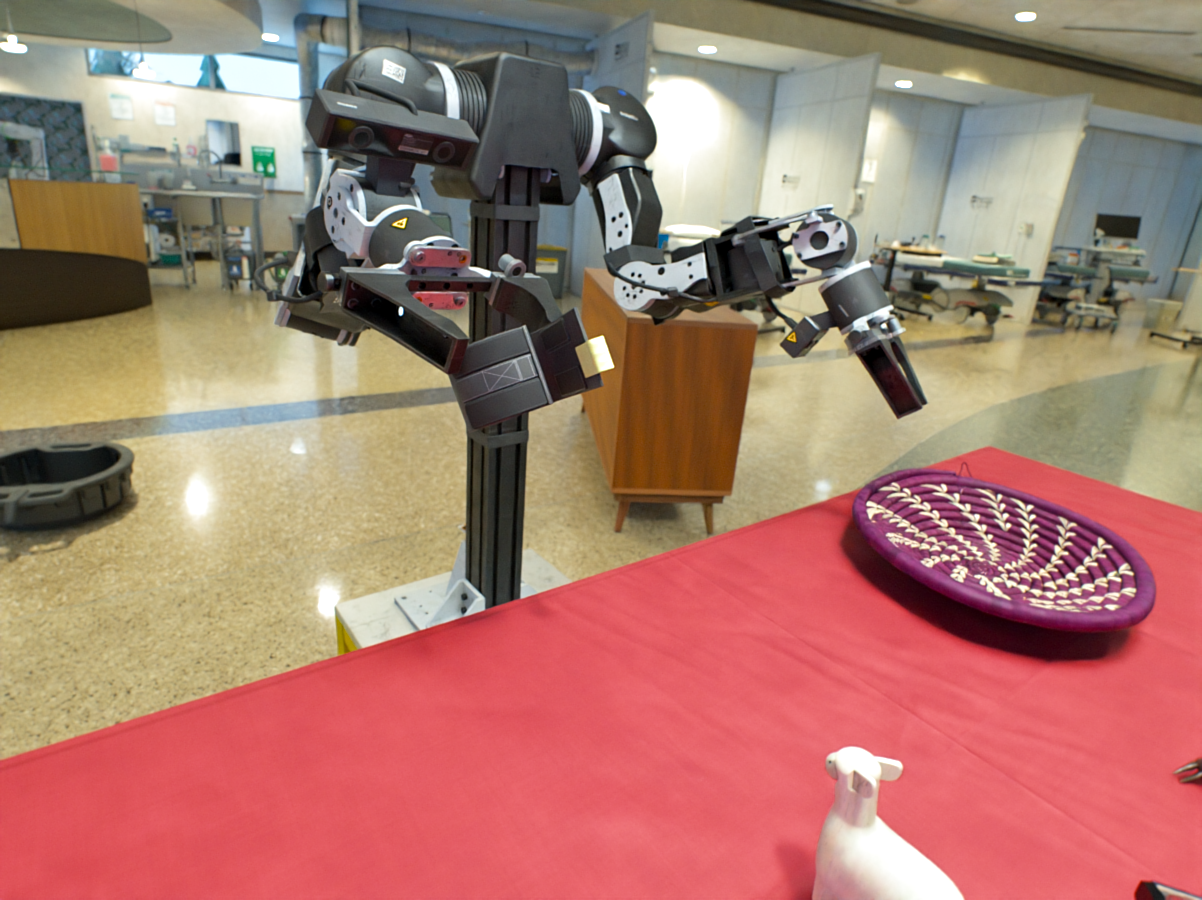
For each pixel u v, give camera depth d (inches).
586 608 21.95
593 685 18.44
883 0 271.93
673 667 19.40
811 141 299.89
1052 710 18.57
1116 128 397.05
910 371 27.08
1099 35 292.49
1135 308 461.90
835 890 11.69
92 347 164.43
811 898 12.93
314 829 13.62
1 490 76.84
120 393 132.37
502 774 15.33
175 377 145.38
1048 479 36.47
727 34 262.65
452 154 20.21
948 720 17.95
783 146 319.30
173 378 144.57
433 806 14.37
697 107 313.84
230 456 106.69
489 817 14.21
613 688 18.38
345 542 83.84
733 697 18.34
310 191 330.52
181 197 245.90
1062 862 13.99
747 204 338.89
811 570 25.29
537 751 16.06
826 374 193.56
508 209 30.55
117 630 64.33
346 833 13.59
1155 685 19.90
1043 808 15.32
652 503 101.46
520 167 30.35
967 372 211.35
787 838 14.19
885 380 25.73
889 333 27.38
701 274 29.01
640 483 88.15
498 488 35.56
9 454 86.61
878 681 19.35
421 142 19.29
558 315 18.42
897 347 27.18
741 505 102.97
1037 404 177.81
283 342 183.59
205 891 12.22
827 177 291.07
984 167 351.20
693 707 17.87
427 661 18.88
